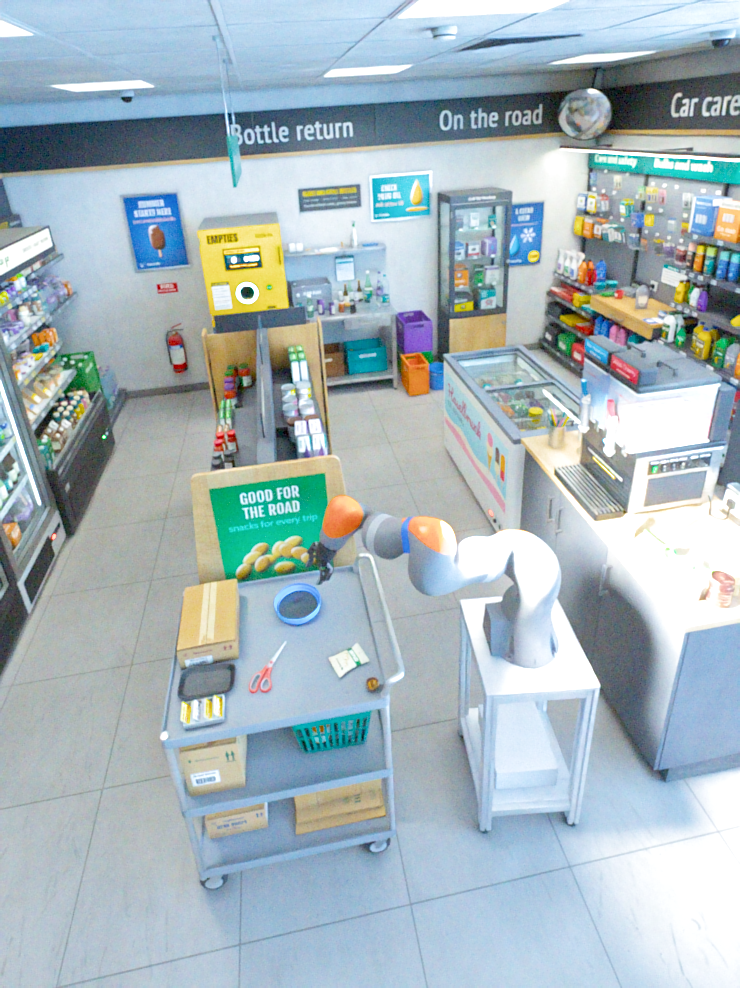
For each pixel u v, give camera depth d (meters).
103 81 3.494
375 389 5.767
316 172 5.394
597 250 5.842
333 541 1.979
